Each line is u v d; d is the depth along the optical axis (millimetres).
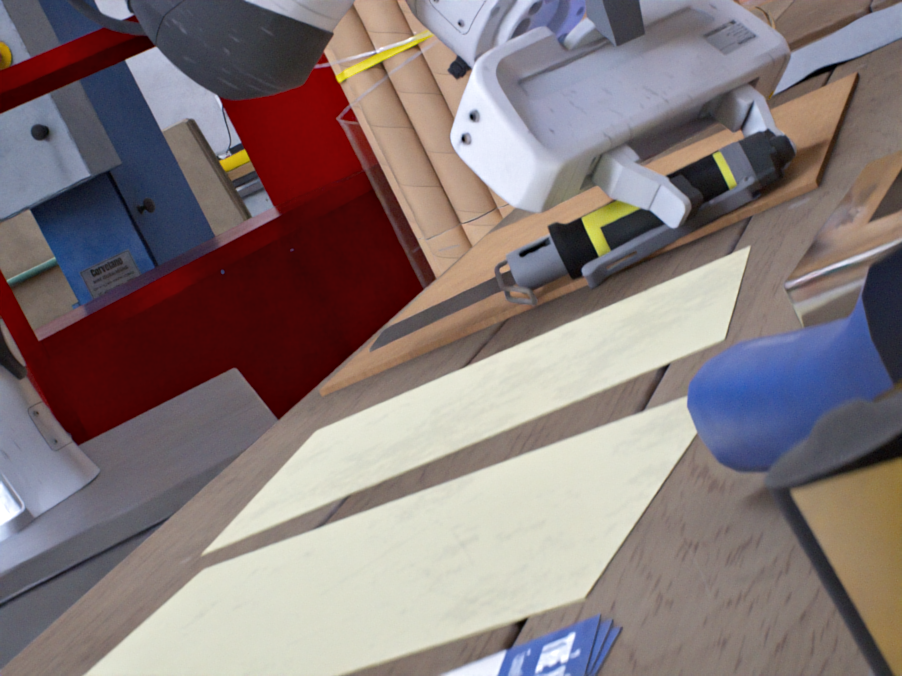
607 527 528
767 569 438
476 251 1288
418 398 864
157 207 4045
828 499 271
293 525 728
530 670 441
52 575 1130
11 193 3825
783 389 440
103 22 1128
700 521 496
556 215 1273
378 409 886
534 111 917
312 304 3698
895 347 402
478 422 750
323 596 600
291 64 956
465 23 976
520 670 444
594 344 793
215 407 1396
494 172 921
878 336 401
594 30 960
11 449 1281
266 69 947
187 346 3531
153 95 7630
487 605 510
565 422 681
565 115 922
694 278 833
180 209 4134
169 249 4022
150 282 3074
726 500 503
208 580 701
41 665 697
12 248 5218
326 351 3700
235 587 669
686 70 972
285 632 580
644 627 439
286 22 939
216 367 3559
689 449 569
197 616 654
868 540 270
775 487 280
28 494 1277
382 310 3573
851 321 408
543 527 558
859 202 676
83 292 4007
